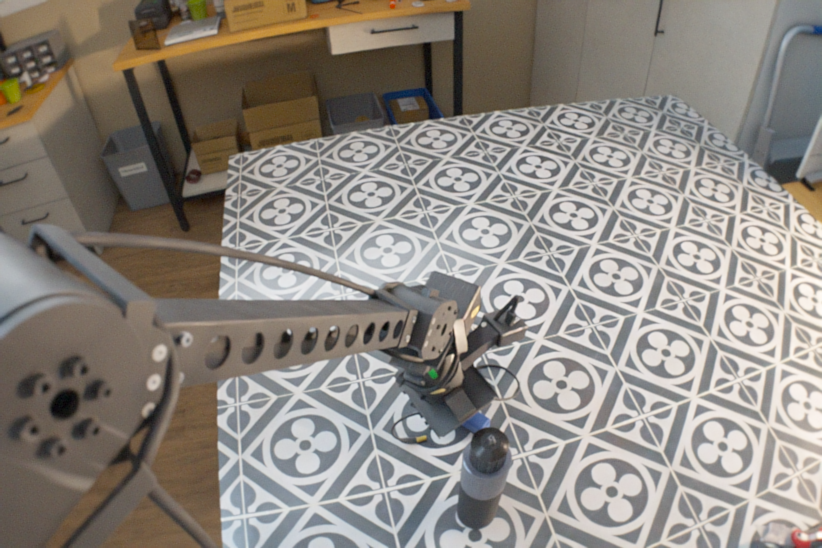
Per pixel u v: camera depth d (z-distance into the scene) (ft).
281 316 0.917
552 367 2.549
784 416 2.226
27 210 6.334
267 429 2.339
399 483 2.143
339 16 5.948
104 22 6.649
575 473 2.136
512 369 2.552
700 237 3.208
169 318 0.676
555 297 2.883
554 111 4.435
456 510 2.046
